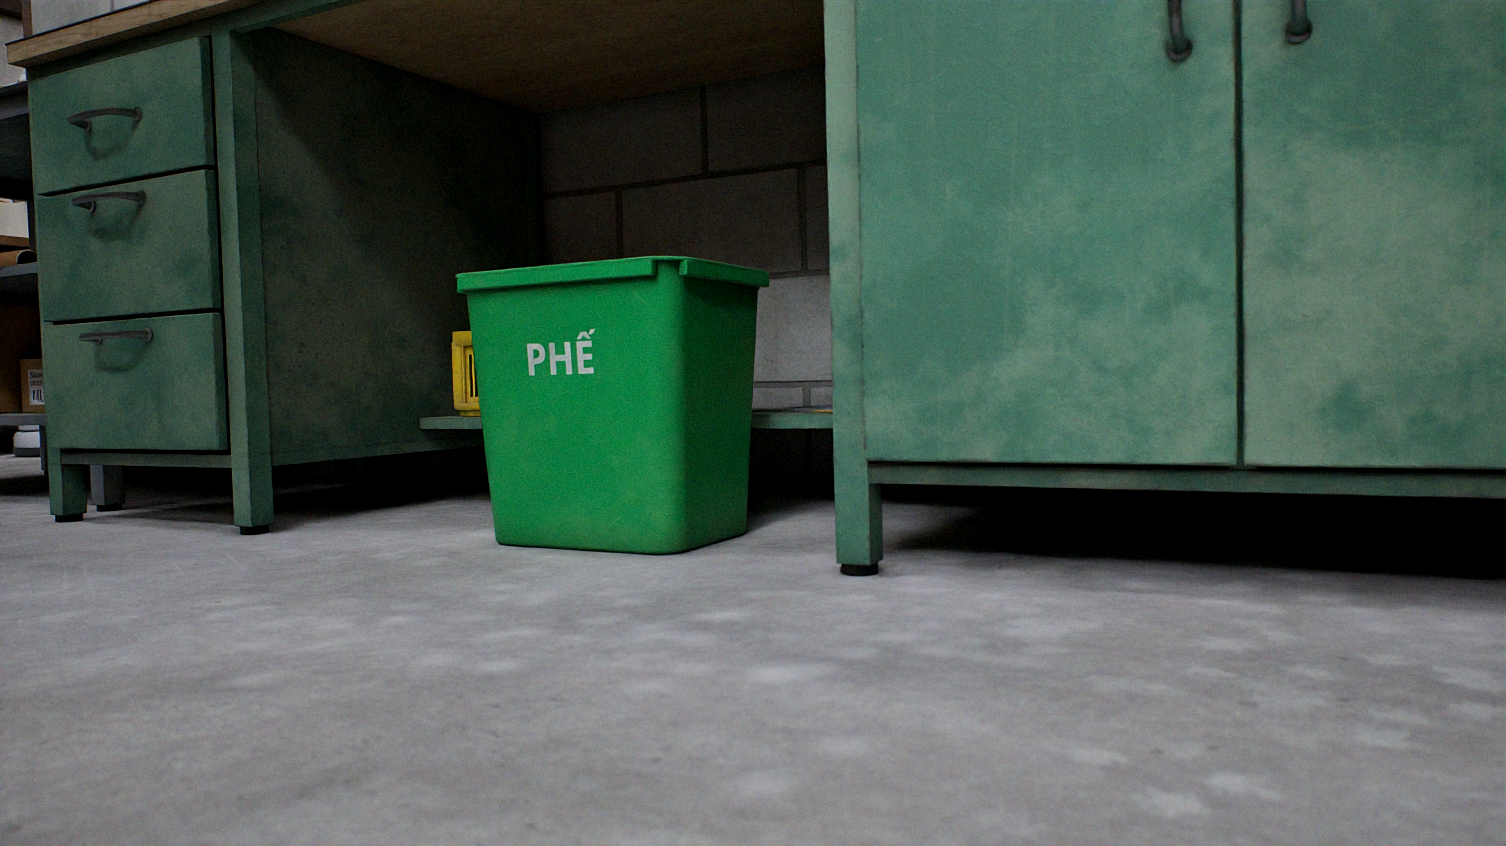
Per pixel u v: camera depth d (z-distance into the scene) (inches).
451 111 76.43
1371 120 34.41
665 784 21.93
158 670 32.04
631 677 29.97
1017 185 39.75
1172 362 37.55
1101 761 22.60
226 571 49.57
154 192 63.25
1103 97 38.19
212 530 64.59
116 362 65.77
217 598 43.08
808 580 43.71
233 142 60.87
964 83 40.49
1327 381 35.36
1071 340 39.12
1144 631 33.75
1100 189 38.39
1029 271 39.70
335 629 36.94
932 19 40.94
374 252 70.05
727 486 54.88
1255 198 36.08
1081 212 38.74
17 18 181.72
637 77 75.56
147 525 67.90
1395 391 34.47
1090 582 41.81
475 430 78.52
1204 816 19.69
